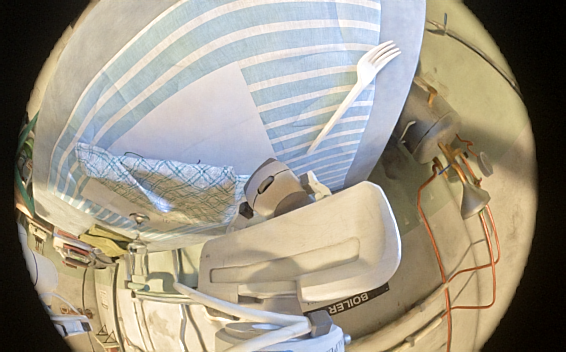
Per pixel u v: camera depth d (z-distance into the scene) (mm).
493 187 193
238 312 67
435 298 312
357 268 71
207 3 56
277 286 85
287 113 187
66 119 53
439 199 507
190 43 84
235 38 95
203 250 163
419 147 361
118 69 66
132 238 404
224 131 186
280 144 235
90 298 472
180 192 229
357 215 93
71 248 233
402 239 497
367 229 83
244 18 79
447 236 418
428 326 241
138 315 504
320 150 272
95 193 173
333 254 89
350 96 168
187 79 114
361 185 103
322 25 93
